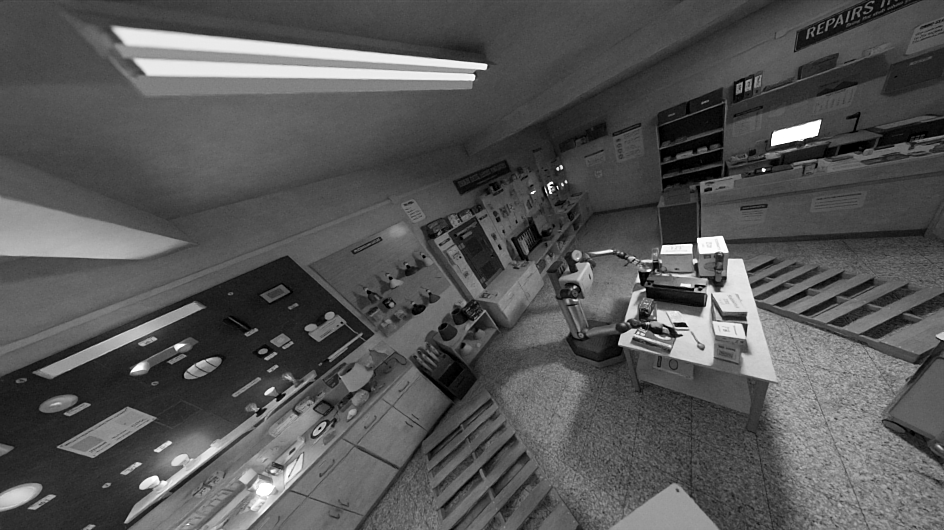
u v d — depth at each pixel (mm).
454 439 1936
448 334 2558
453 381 2304
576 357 2193
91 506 1177
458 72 1049
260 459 1560
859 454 1158
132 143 689
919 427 1017
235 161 1048
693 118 3680
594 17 1161
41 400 1091
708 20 1450
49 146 584
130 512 1225
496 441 1792
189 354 1411
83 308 1193
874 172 1964
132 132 650
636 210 5007
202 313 1451
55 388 1115
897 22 2394
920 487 1021
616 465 1472
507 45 1066
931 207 1920
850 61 2603
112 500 1219
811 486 1130
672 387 1562
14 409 1048
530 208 4156
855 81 2729
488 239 3300
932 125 2459
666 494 801
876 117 2804
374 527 1678
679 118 3558
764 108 3230
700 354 1261
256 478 1433
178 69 472
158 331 1331
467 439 1906
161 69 457
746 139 3515
